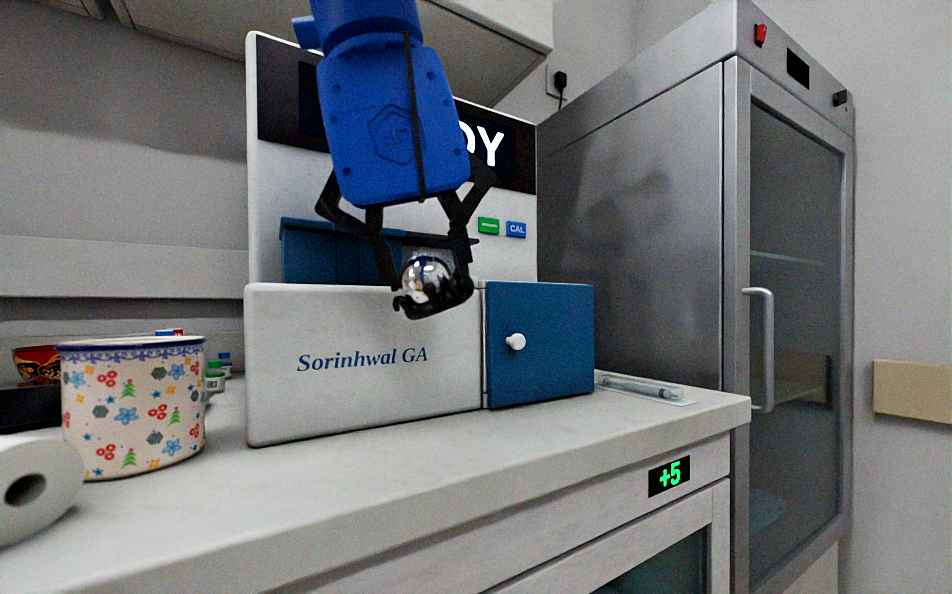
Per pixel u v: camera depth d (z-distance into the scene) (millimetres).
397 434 330
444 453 285
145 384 250
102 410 239
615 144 720
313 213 406
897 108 768
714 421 415
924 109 737
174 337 316
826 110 721
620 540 362
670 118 621
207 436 329
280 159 389
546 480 285
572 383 458
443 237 423
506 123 538
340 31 240
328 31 240
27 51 554
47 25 564
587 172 784
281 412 304
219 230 679
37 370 441
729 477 551
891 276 779
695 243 588
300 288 311
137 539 180
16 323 551
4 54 542
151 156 629
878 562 802
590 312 474
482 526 278
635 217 683
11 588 148
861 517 824
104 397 239
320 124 407
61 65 572
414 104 250
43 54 562
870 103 802
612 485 355
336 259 340
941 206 720
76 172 582
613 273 728
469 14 584
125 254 576
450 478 244
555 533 317
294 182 396
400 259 371
